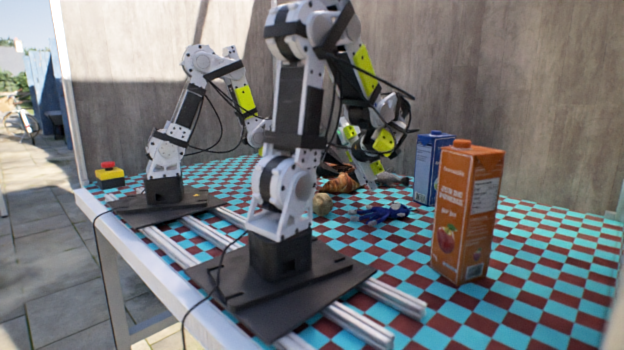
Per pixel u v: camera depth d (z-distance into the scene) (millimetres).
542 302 495
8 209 3193
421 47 1081
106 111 1127
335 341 422
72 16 1014
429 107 1098
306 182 491
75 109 1047
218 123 1440
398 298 476
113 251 1167
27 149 6299
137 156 1225
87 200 957
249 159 1482
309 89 472
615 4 740
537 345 412
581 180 843
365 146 738
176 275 576
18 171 4635
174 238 711
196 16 1290
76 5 1016
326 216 832
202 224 733
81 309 1746
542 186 908
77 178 4275
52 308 1751
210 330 445
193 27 1289
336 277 519
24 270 2115
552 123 866
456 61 1012
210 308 490
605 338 162
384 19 1157
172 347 1494
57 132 7536
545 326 445
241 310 441
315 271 517
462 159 502
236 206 901
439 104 1073
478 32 954
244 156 1546
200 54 782
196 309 488
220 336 435
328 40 469
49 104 8097
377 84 611
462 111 1025
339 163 978
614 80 765
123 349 1252
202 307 492
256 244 499
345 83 605
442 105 1066
